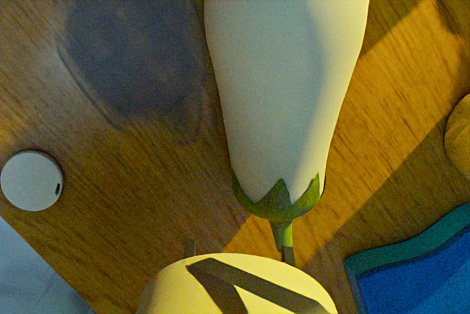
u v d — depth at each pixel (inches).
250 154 8.97
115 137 11.12
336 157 10.49
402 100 9.80
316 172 8.83
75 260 12.41
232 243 11.61
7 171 11.47
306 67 7.30
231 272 5.88
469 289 9.97
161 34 10.14
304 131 8.15
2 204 12.15
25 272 21.76
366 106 9.98
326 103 7.82
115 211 11.77
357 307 11.73
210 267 6.19
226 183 11.11
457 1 8.83
